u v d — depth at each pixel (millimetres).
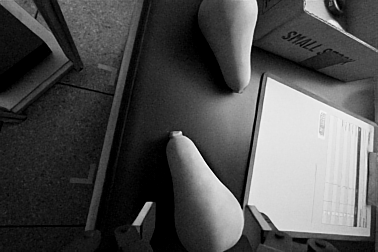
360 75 321
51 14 489
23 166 836
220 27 197
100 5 1025
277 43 260
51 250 849
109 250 97
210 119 237
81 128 939
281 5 226
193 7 242
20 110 750
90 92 969
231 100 252
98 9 1019
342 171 327
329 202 307
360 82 382
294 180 280
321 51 265
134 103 204
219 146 239
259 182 254
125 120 202
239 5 186
